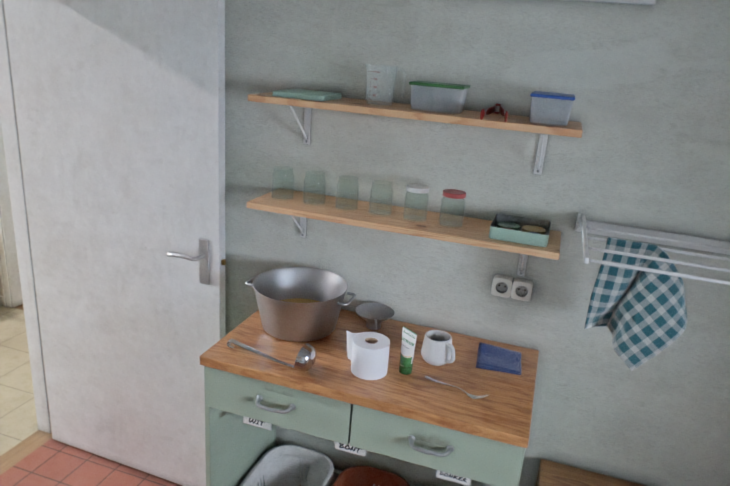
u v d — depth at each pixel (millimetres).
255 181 2152
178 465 2443
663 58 1640
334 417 1716
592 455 2036
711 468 1918
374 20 1859
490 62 1785
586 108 1737
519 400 1685
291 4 1928
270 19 1964
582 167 1786
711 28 1586
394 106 1783
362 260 2105
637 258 1553
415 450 1660
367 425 1687
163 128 2014
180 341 2252
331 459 2399
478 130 1852
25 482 2432
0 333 3568
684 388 1874
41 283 2432
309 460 2348
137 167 2098
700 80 1627
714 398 1853
